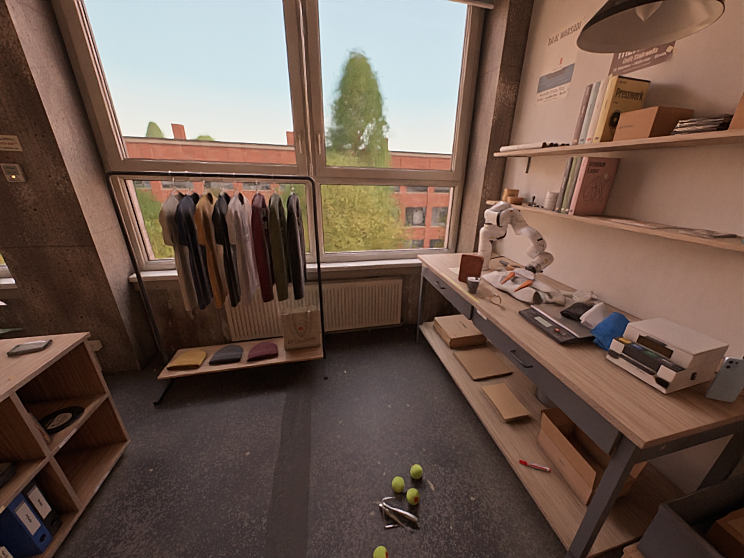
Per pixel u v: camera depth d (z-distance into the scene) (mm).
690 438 884
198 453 1591
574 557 1039
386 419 1851
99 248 1858
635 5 806
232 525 1275
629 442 822
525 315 1363
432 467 1557
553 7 1812
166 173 1633
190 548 1194
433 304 3023
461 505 1382
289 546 1210
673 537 856
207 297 1820
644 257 1391
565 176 1534
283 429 1754
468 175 2578
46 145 1593
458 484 1476
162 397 1949
